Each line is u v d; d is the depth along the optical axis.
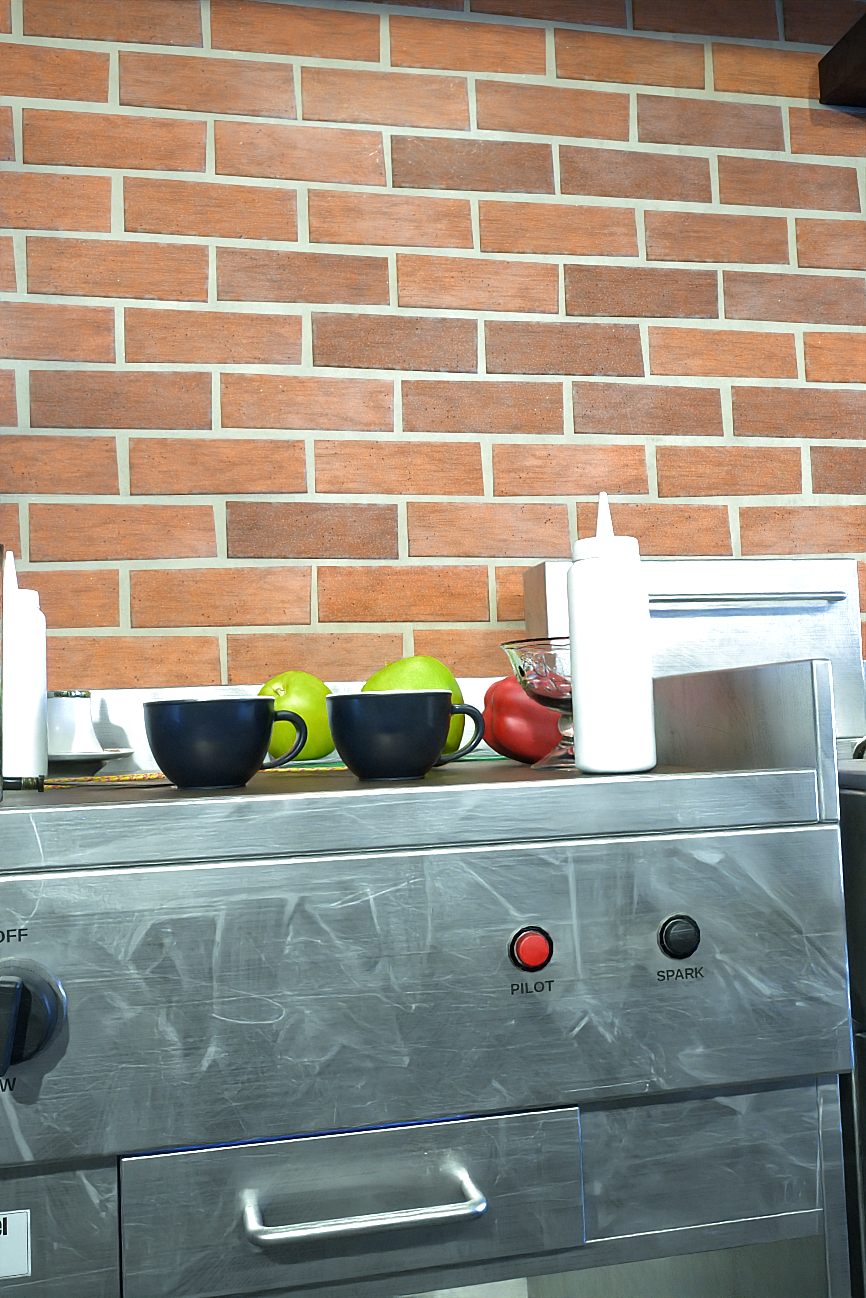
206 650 1.405
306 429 1.451
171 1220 0.622
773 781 0.703
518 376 1.515
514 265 1.521
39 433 1.384
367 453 1.464
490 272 1.514
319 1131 0.634
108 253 1.412
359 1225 0.606
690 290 1.572
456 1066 0.651
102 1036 0.613
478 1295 1.345
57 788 0.909
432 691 0.828
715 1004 0.686
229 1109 0.624
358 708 0.819
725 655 1.384
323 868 0.643
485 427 1.499
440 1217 0.614
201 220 1.440
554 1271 0.675
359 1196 0.643
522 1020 0.661
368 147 1.491
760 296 1.595
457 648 1.472
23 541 1.372
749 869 0.696
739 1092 0.706
